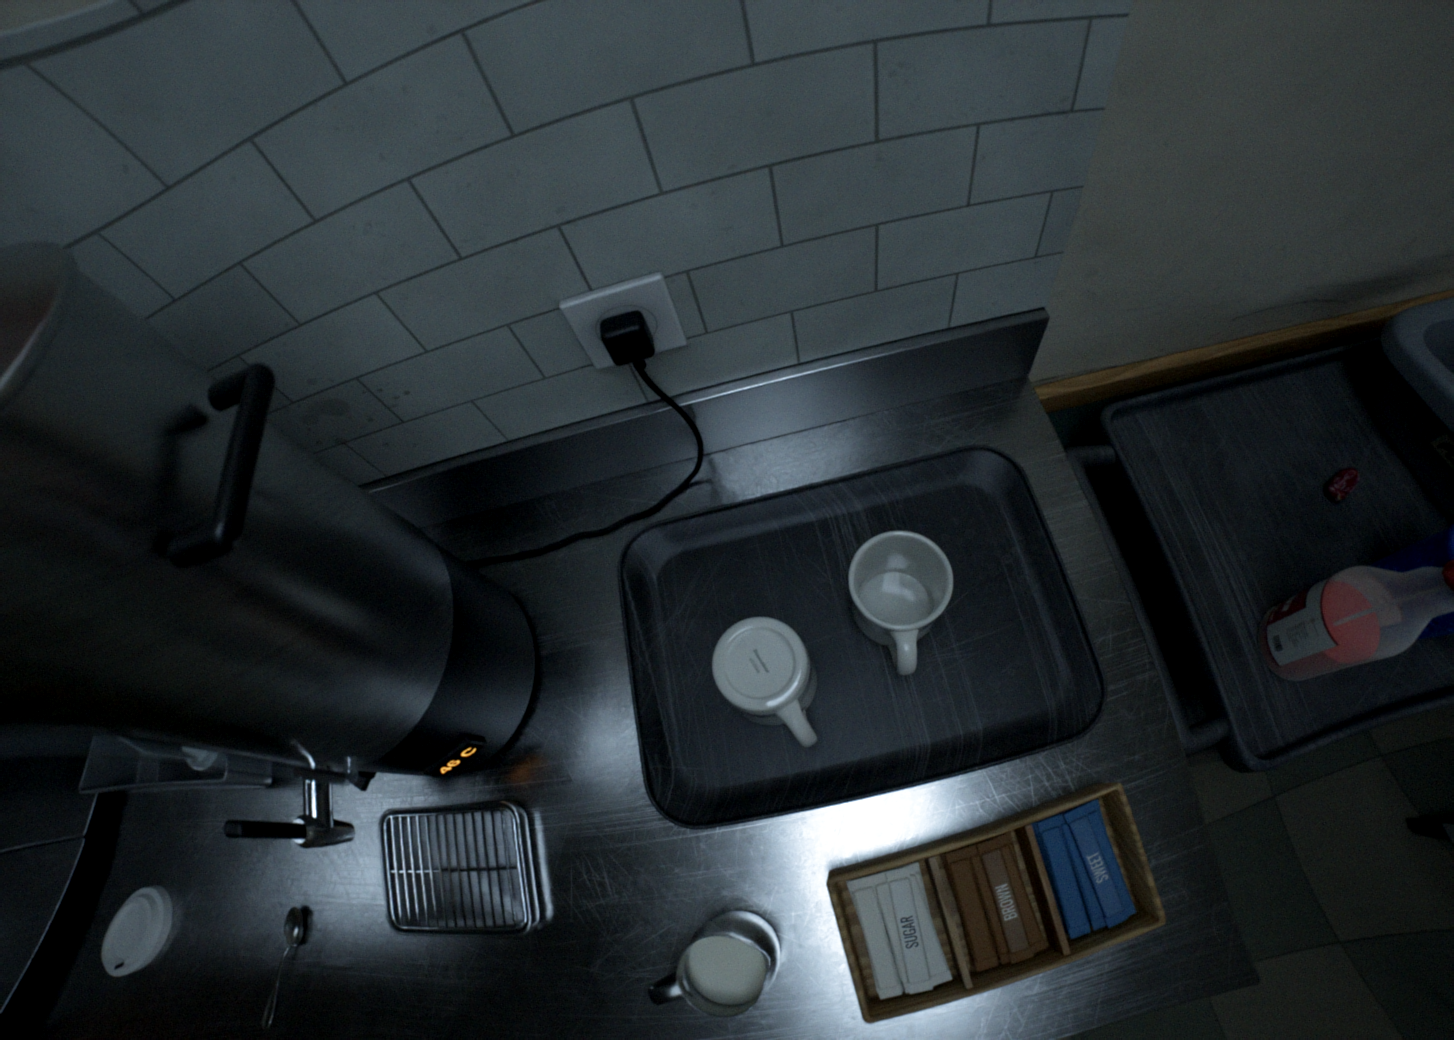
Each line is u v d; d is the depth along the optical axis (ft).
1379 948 3.019
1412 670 1.630
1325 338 2.245
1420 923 3.039
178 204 0.995
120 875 1.873
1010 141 1.306
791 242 1.504
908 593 1.860
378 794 1.889
